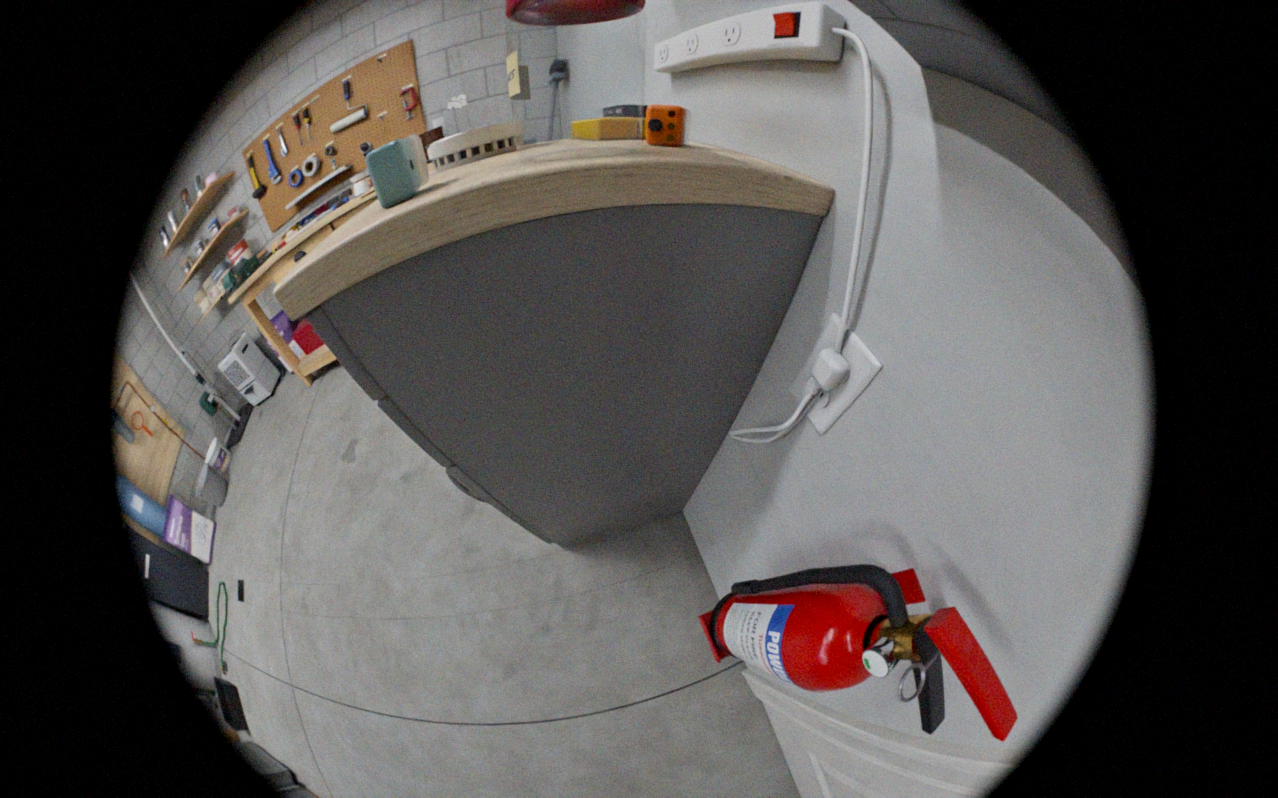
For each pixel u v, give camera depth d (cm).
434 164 21.8
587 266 17.7
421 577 71.3
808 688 14.5
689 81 23.5
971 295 9.1
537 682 56.9
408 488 89.4
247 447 86.5
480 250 14.2
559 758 41.4
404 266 12.6
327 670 37.9
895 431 18.1
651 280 20.3
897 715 11.9
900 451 17.8
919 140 7.1
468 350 19.4
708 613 39.6
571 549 82.1
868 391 20.4
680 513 89.4
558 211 13.7
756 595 30.9
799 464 32.1
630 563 80.1
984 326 8.8
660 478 55.8
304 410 108.3
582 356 24.2
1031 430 6.1
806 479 31.2
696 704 53.9
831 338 22.6
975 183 5.3
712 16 12.3
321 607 53.3
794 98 13.8
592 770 39.5
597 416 32.0
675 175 13.7
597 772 39.1
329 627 49.8
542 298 18.5
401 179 10.6
